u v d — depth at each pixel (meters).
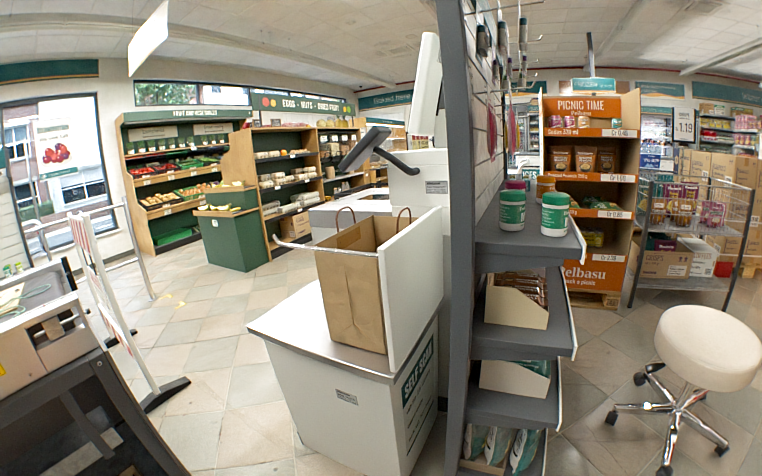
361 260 0.610
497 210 0.723
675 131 1.703
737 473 0.387
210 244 2.955
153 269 2.980
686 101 5.104
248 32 3.669
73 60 2.426
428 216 0.729
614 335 1.352
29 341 0.309
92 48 2.462
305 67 6.031
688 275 1.422
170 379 1.270
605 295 1.609
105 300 1.092
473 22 0.586
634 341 1.260
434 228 0.779
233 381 1.306
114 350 1.450
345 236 0.780
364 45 5.070
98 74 2.834
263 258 2.952
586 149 1.506
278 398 1.209
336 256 0.637
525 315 0.562
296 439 0.988
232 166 2.899
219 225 2.752
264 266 2.904
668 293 1.599
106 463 0.594
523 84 0.853
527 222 0.598
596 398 0.992
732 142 4.439
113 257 3.396
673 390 0.878
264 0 2.859
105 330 1.668
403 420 0.720
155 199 3.539
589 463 0.724
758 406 0.558
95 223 7.818
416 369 0.782
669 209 1.549
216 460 0.850
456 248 0.498
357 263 0.618
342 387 0.703
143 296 2.269
